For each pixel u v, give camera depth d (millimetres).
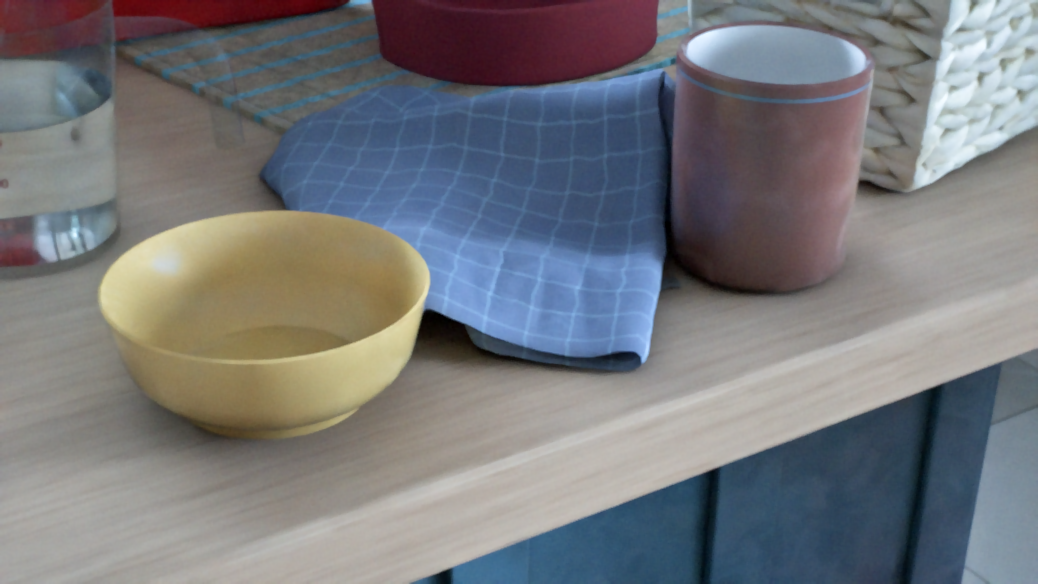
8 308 651
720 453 622
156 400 556
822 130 637
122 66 906
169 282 616
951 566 1116
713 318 655
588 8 870
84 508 530
